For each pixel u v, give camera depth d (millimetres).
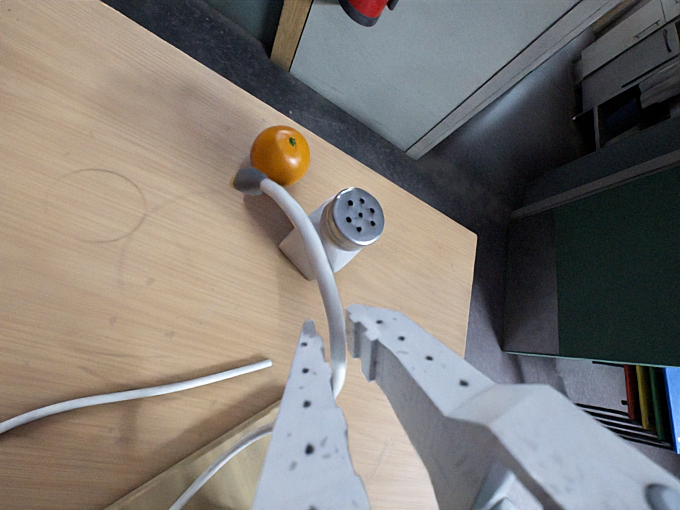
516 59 1035
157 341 192
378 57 1166
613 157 1640
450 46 1059
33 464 155
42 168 183
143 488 167
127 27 226
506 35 983
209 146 236
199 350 202
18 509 149
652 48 2435
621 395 2151
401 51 1121
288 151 215
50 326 169
